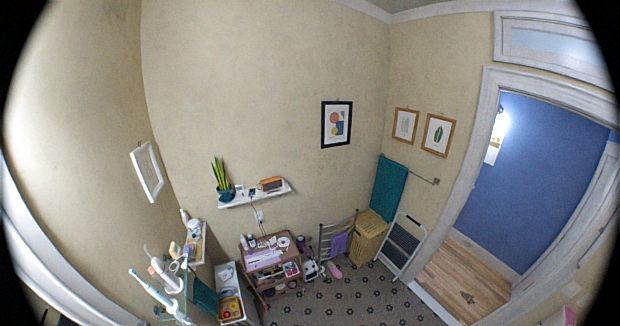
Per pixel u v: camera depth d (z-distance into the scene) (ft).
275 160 3.672
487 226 4.728
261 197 3.341
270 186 3.488
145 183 1.707
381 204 5.339
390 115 4.569
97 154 0.841
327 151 4.251
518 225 3.362
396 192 4.632
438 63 2.759
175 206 2.706
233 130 2.971
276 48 2.659
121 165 1.249
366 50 3.505
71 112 0.465
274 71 2.852
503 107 3.526
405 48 3.369
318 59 3.121
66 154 0.444
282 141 3.565
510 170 3.705
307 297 4.798
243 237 3.764
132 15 0.974
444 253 5.766
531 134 2.708
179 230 2.582
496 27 1.254
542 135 2.302
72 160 0.511
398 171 4.442
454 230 6.343
